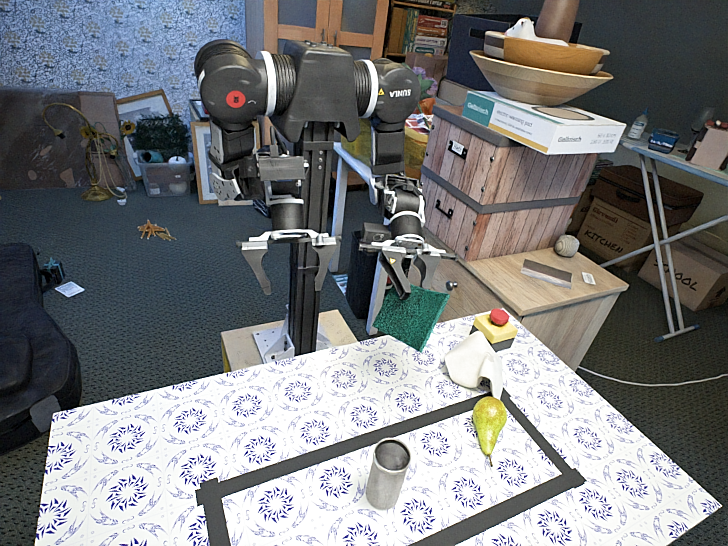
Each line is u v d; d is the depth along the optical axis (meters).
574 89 1.046
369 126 1.705
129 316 1.882
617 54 2.989
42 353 1.460
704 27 2.253
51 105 2.422
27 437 1.332
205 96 0.667
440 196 1.357
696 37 2.352
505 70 1.041
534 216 1.314
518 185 1.202
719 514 1.454
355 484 0.631
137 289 2.044
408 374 0.832
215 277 2.206
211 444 0.655
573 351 1.429
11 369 1.342
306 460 0.653
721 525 1.421
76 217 2.523
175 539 0.540
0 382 1.299
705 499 0.688
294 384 0.774
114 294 1.992
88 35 2.555
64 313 1.846
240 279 2.220
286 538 0.558
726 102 2.664
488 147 1.128
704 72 2.557
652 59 2.778
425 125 1.513
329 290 2.241
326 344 1.186
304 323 1.048
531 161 1.170
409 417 0.746
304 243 0.926
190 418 0.688
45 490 0.569
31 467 1.286
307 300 1.010
